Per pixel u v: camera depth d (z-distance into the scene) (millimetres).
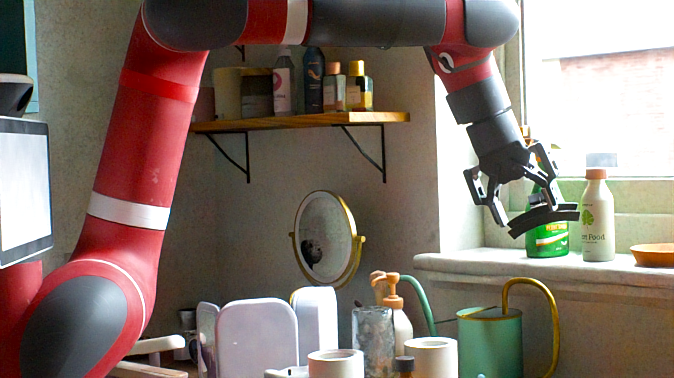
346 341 2003
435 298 1845
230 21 1210
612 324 1604
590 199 1625
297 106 2066
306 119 1815
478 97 1479
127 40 2090
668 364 1542
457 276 1785
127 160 1340
